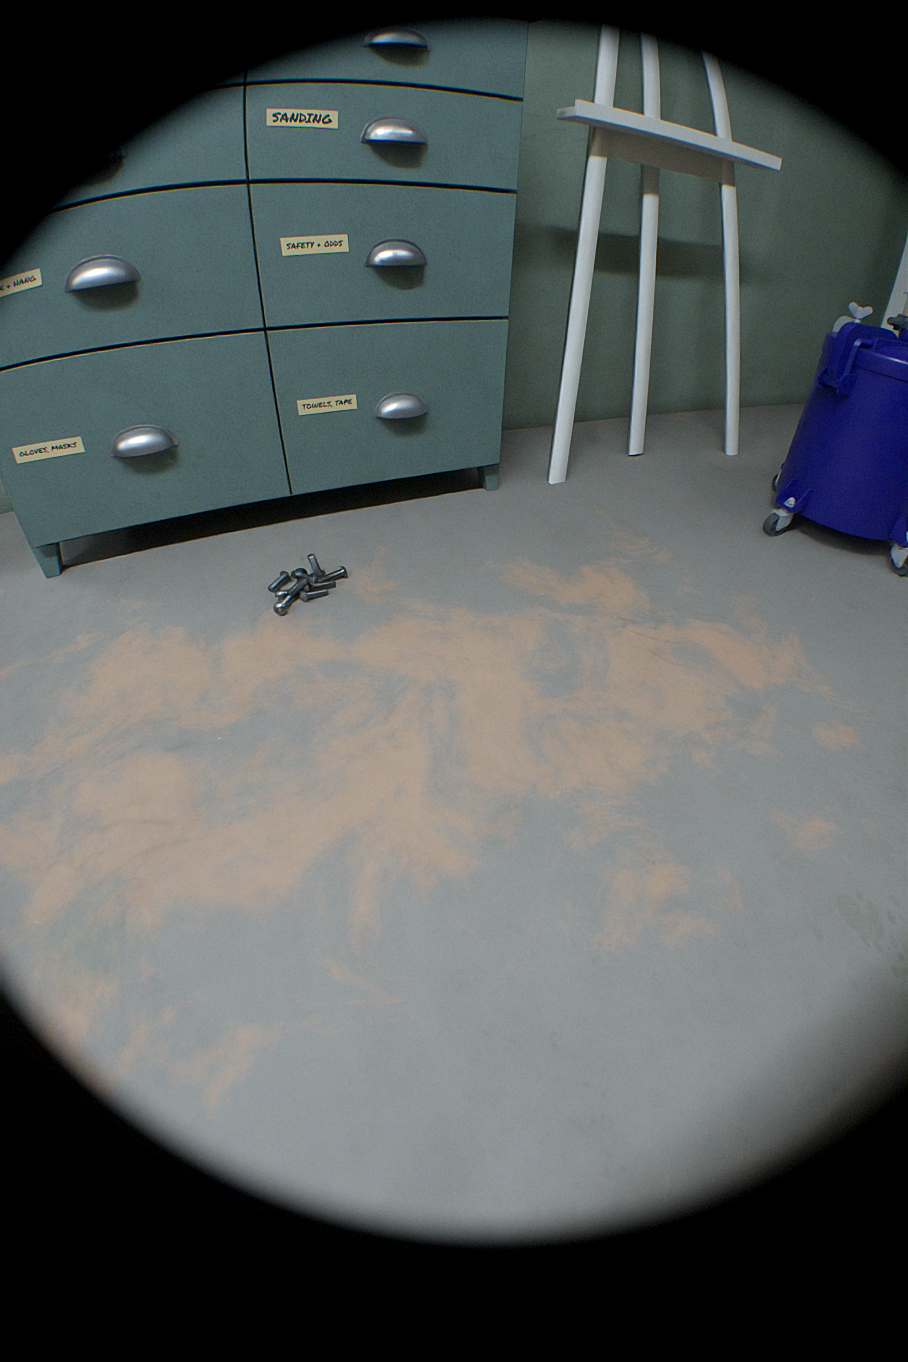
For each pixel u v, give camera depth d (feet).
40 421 2.250
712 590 2.997
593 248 3.398
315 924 1.490
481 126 2.390
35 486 2.394
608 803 1.877
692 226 4.505
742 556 3.329
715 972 1.440
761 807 1.891
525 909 1.570
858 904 1.601
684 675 2.426
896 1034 1.275
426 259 2.680
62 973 1.279
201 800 1.775
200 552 2.998
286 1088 1.159
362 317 2.716
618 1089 1.207
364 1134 1.099
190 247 2.163
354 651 2.420
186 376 2.477
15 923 1.357
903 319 3.037
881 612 2.942
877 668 2.545
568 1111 1.166
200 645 2.387
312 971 1.388
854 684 2.442
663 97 3.653
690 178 4.206
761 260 5.070
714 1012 1.355
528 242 3.974
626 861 1.708
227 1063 1.184
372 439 3.145
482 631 2.588
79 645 2.329
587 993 1.391
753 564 3.259
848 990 1.389
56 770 1.802
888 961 1.450
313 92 1.984
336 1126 1.106
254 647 2.400
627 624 2.701
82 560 2.878
